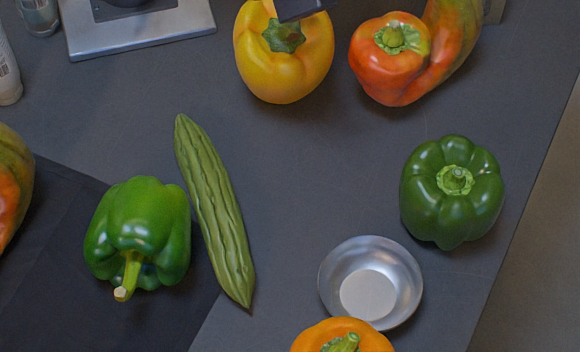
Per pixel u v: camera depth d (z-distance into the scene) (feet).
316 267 2.918
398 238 2.966
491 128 3.154
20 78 3.219
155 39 3.260
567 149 6.217
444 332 2.828
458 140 2.827
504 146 3.123
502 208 3.019
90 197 3.012
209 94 3.200
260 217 2.993
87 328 2.815
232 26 3.330
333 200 3.024
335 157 3.095
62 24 3.325
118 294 2.636
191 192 2.916
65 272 2.896
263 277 2.900
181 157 2.978
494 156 2.817
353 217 2.997
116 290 2.643
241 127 3.143
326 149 3.109
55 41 3.291
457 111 3.182
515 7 3.385
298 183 3.050
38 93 3.193
